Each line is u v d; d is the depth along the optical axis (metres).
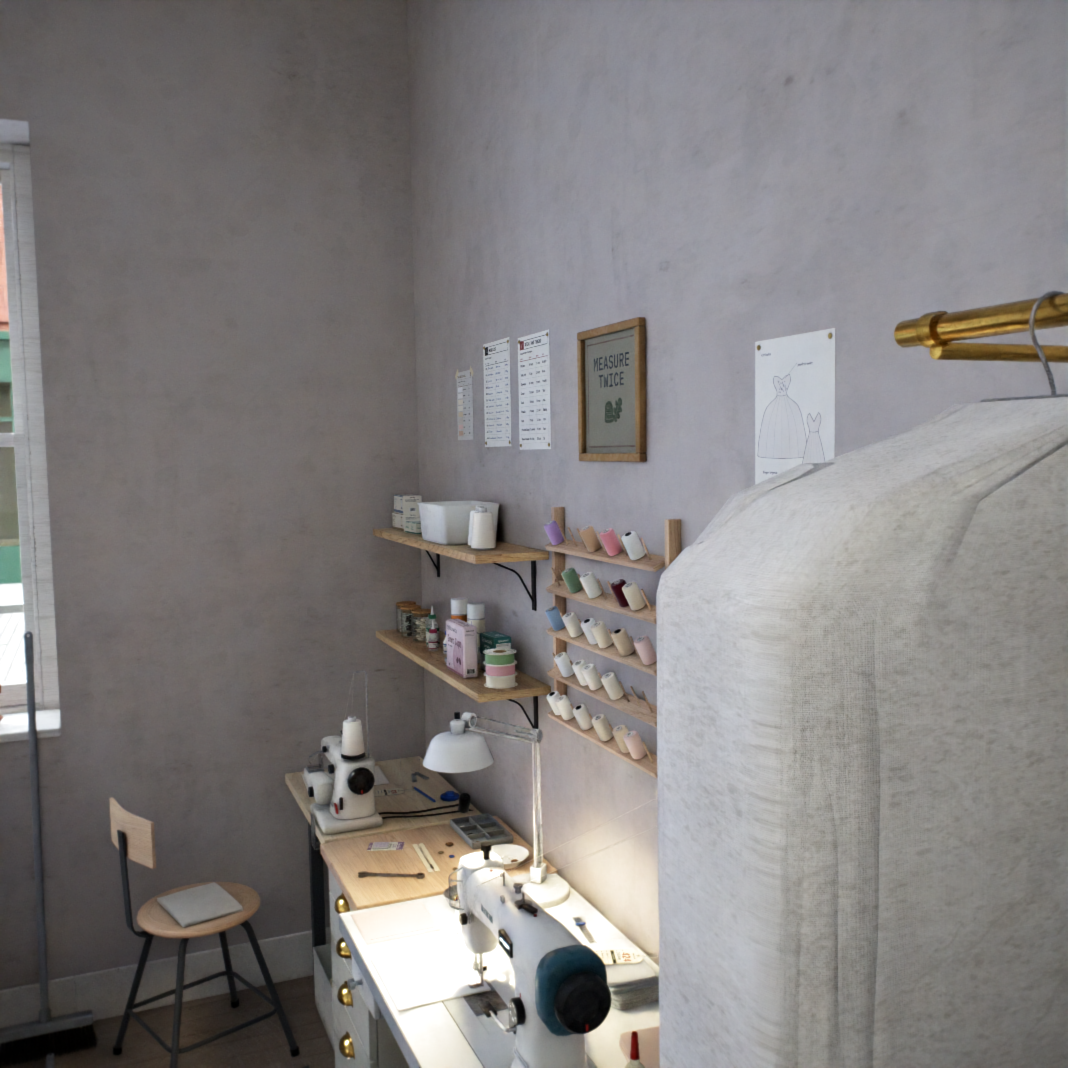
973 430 0.767
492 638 2.816
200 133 3.343
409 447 3.678
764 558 0.677
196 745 3.465
